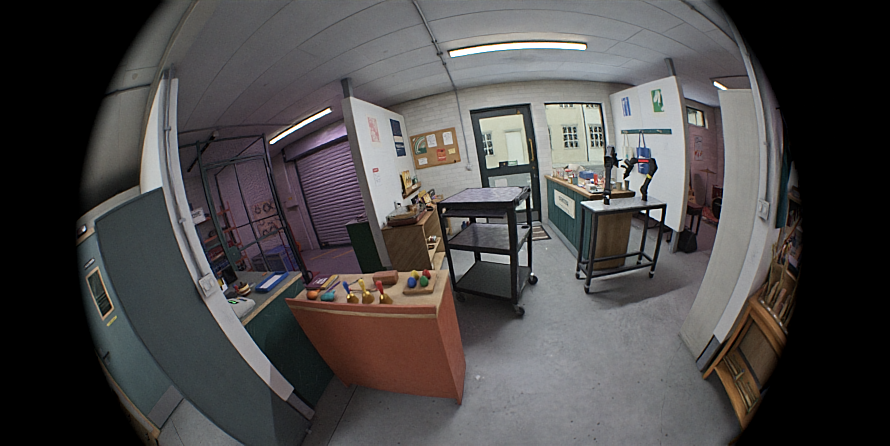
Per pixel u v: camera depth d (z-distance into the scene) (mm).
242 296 1078
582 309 1610
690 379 518
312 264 3880
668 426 377
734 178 363
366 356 1040
